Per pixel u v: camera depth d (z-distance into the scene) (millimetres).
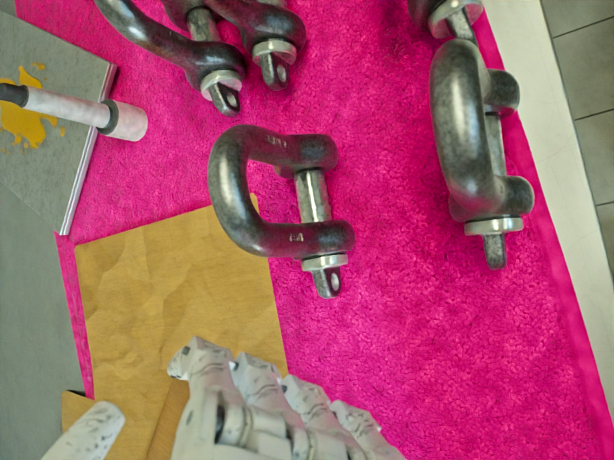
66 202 393
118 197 379
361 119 279
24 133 429
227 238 326
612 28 960
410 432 268
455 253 255
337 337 289
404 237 268
